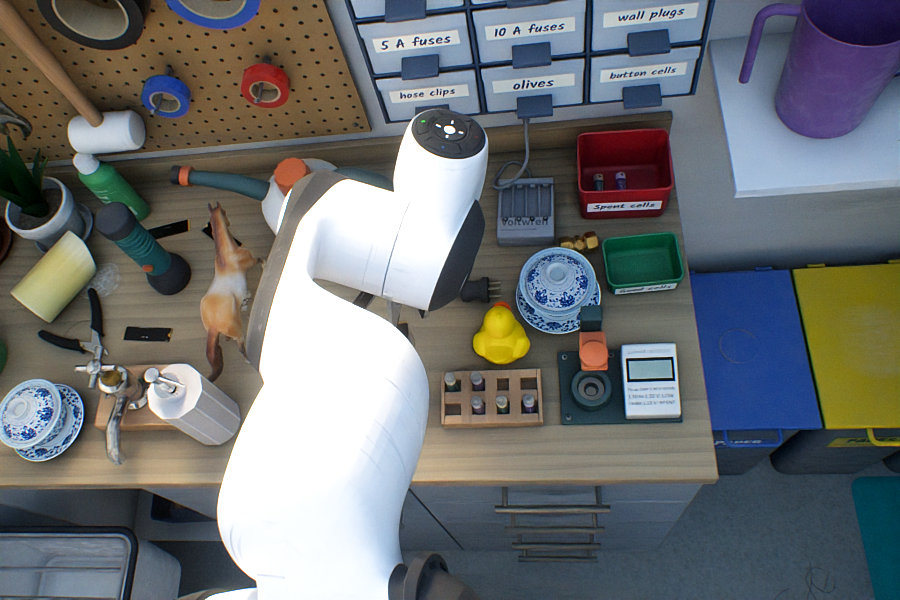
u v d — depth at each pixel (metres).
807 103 0.878
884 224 1.415
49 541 1.440
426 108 0.914
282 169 1.089
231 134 1.194
